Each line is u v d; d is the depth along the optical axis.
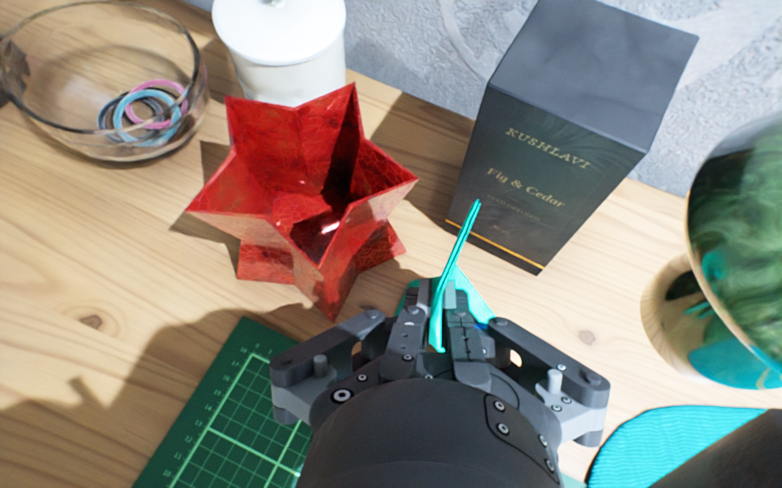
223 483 0.290
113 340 0.324
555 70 0.233
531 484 0.106
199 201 0.256
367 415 0.120
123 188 0.371
